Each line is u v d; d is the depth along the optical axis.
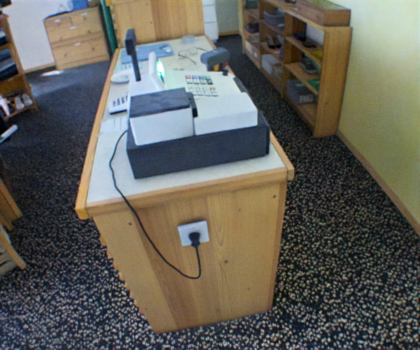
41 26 4.313
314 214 1.925
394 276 1.530
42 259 1.759
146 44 1.933
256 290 1.293
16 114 3.421
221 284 1.202
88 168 0.936
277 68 3.114
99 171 0.922
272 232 1.053
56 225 1.977
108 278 1.652
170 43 1.898
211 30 4.582
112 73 1.563
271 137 0.998
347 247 1.712
